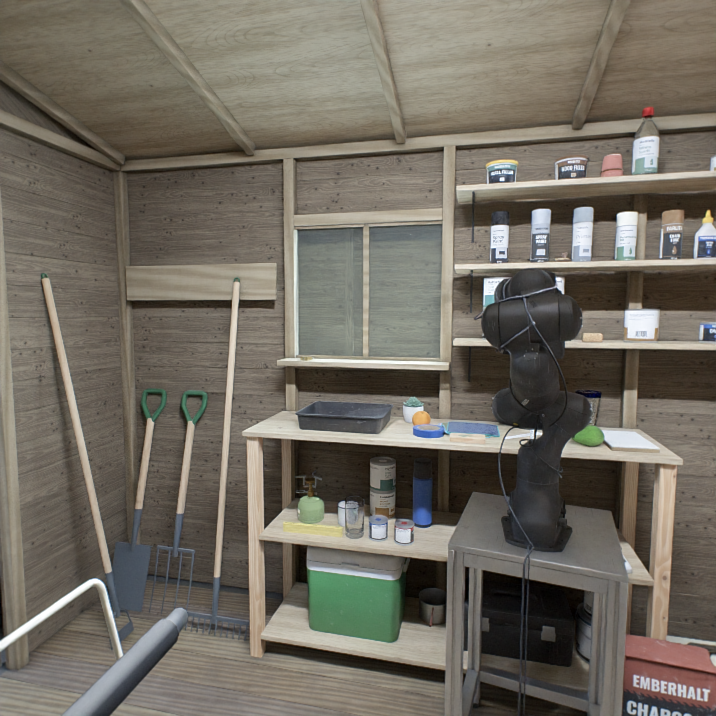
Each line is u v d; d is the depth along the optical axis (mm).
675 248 1676
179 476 2418
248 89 1760
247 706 1669
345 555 1848
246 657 1905
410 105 1802
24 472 1889
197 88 1701
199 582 2460
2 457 1767
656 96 1686
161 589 2374
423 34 1468
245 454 2323
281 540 1835
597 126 1817
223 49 1572
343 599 1867
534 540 1252
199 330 2323
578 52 1507
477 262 2001
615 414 1929
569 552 1224
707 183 1660
